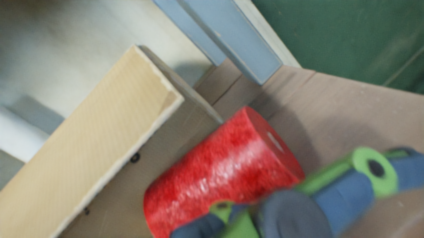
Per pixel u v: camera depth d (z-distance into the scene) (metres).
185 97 0.223
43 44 0.502
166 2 0.485
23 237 0.140
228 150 0.150
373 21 0.844
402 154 0.089
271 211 0.058
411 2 0.852
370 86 0.186
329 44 0.836
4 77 0.506
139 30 0.534
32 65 0.511
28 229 0.141
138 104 0.138
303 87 0.250
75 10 0.494
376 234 0.121
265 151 0.138
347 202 0.068
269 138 0.159
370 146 0.154
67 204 0.129
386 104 0.166
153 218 0.172
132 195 0.242
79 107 0.195
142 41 0.543
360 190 0.071
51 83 0.531
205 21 0.275
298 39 0.789
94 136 0.151
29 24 0.485
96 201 0.234
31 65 0.510
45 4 0.479
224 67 0.508
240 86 0.375
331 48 0.843
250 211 0.066
